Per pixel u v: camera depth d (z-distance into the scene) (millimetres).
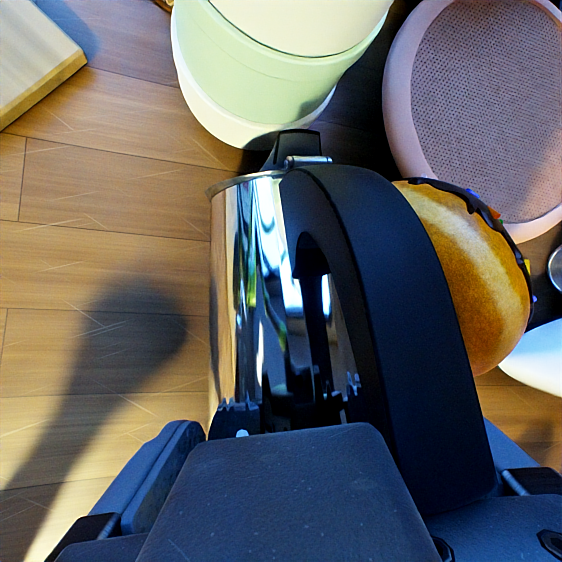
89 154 152
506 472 66
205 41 100
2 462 141
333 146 188
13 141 144
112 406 153
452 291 103
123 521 71
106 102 155
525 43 170
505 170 166
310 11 78
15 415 142
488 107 163
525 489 62
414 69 151
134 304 156
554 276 230
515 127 168
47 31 140
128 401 155
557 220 174
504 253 101
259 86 108
